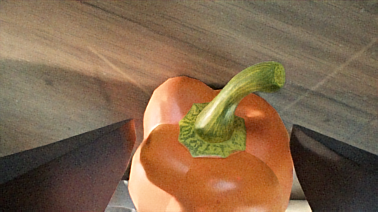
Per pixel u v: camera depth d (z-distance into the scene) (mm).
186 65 132
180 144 101
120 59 138
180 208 91
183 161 94
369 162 62
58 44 140
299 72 122
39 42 141
